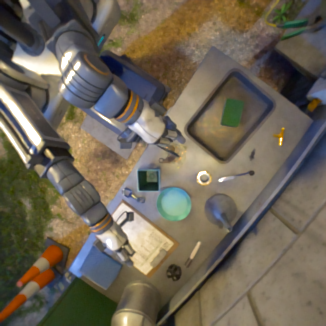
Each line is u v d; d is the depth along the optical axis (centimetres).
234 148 73.7
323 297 37.0
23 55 64.7
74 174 45.2
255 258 61.1
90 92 27.9
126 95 30.6
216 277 74.3
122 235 48.3
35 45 62.0
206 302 68.9
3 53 65.9
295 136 72.2
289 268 46.2
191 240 83.2
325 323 35.6
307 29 87.4
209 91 73.1
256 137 73.8
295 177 67.9
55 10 32.1
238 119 70.1
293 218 56.4
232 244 73.2
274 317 41.9
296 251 47.5
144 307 74.6
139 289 83.3
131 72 131.0
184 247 84.0
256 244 65.3
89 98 28.7
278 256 52.8
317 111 78.9
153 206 82.6
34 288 172.5
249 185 77.0
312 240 45.1
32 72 60.6
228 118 70.4
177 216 81.1
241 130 73.6
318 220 47.0
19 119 46.1
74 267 92.0
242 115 72.7
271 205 72.6
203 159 77.2
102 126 165.5
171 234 83.7
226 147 75.2
